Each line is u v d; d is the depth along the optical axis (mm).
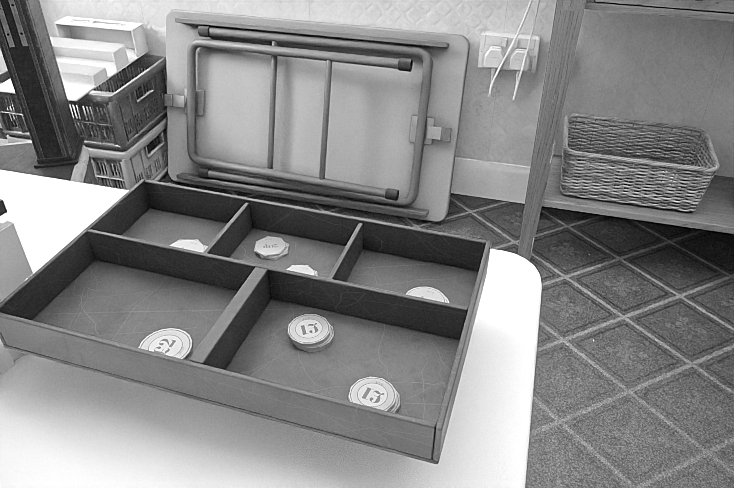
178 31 1808
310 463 327
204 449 334
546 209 1854
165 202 444
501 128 1771
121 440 338
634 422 1248
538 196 1513
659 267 1638
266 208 419
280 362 335
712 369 1358
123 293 379
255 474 322
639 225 1789
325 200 1808
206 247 413
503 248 1703
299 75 1756
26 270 371
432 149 1722
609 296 1548
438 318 343
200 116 1868
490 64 1616
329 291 357
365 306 355
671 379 1336
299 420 301
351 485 317
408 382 324
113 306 370
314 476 321
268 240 416
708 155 1474
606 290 1565
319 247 416
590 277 1606
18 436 340
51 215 510
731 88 1550
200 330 354
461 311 336
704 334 1443
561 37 1287
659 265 1645
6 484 317
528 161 1806
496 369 379
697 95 1580
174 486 317
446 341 347
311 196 1816
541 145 1435
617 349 1406
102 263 402
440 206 1763
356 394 311
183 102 1838
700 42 1510
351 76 1720
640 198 1484
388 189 1696
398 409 310
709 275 1612
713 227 1448
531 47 1588
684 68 1553
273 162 1852
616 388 1317
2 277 357
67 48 1857
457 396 363
